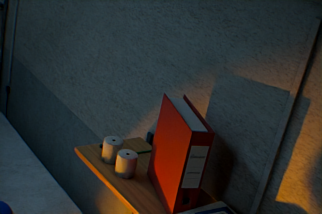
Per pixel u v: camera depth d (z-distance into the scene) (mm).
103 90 2229
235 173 1704
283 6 1413
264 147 1585
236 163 1691
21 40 2855
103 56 2179
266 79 1522
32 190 2418
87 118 2385
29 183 2460
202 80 1733
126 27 2009
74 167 2585
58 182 2774
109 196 2364
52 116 2682
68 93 2491
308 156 1464
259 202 1630
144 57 1955
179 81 1825
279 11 1428
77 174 2574
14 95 3074
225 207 1608
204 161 1518
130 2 1957
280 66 1471
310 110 1425
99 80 2240
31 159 2651
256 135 1600
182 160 1507
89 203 2533
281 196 1573
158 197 1699
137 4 1925
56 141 2697
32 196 2377
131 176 1752
